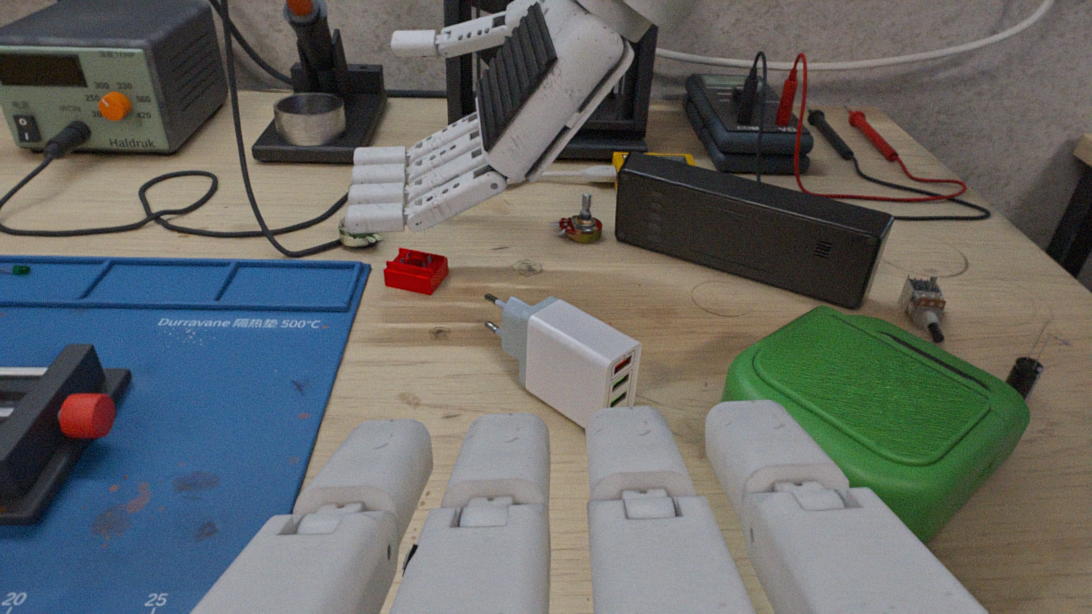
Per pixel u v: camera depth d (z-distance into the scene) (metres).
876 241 0.404
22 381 0.340
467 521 0.088
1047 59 0.744
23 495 0.285
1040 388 0.385
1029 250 0.511
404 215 0.377
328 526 0.089
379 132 0.640
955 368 0.347
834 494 0.088
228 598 0.071
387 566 0.090
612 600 0.068
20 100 0.542
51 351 0.373
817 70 0.701
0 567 0.269
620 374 0.327
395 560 0.094
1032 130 0.788
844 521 0.079
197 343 0.383
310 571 0.075
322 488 0.098
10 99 0.542
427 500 0.308
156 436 0.327
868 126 0.671
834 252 0.421
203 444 0.324
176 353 0.375
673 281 0.458
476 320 0.415
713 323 0.422
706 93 0.654
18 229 0.470
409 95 0.713
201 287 0.426
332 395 0.359
